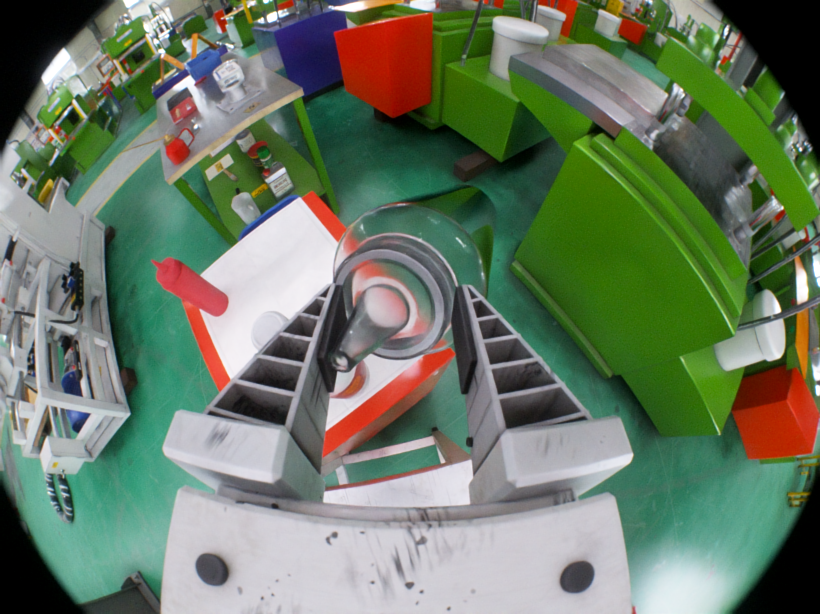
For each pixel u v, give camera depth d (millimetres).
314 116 1943
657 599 760
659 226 622
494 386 66
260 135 1600
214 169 1529
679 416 924
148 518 1057
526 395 64
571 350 1339
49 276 1089
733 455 1022
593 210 822
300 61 1619
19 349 494
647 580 852
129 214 1800
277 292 531
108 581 739
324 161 1756
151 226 1711
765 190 1052
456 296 99
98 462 1139
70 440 776
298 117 948
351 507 51
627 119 600
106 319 1345
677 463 1094
